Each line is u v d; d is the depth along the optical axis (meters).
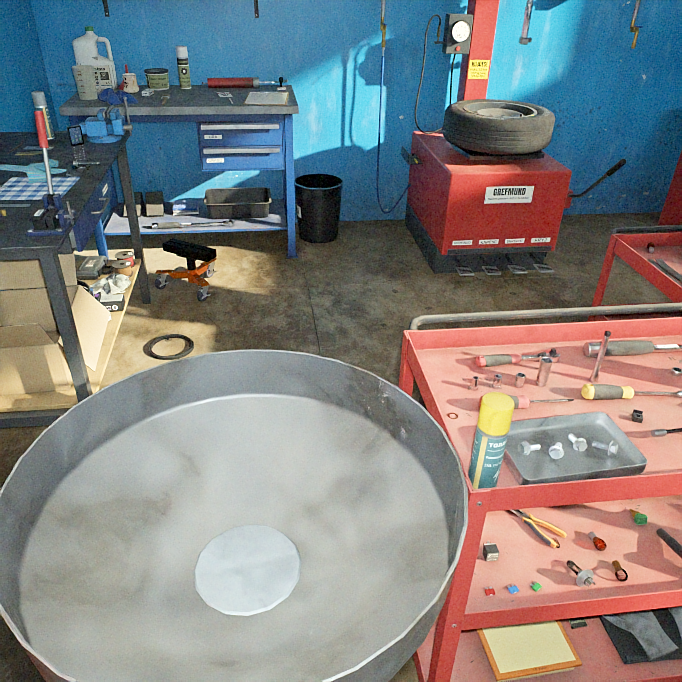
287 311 3.141
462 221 3.274
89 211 2.158
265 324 3.027
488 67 3.562
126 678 0.455
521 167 3.232
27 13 3.243
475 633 1.546
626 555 1.349
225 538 0.617
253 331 2.970
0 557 0.470
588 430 1.184
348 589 0.556
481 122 3.084
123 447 0.644
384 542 0.579
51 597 0.500
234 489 0.661
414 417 0.617
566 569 1.315
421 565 0.535
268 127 3.234
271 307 3.172
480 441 0.984
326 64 3.654
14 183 2.124
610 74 3.901
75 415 0.597
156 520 0.616
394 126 3.904
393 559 0.558
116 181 3.866
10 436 2.303
